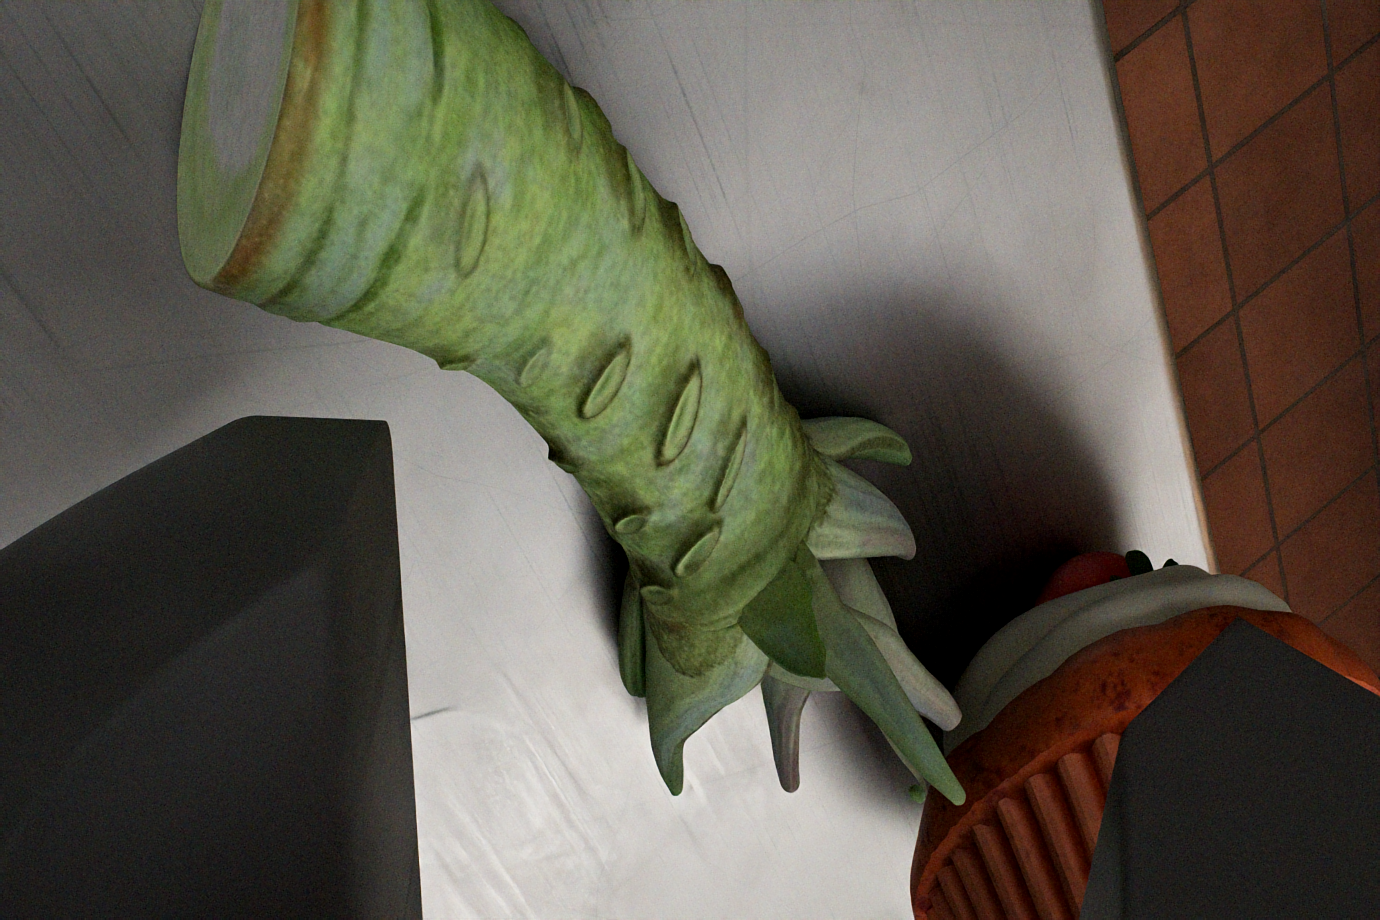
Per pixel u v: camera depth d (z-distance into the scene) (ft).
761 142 0.576
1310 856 0.274
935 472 0.686
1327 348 5.208
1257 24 4.474
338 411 0.546
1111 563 0.717
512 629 0.619
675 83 0.551
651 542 0.537
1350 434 5.457
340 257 0.414
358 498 0.352
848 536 0.572
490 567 0.602
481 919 0.677
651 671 0.606
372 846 0.383
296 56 0.388
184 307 0.506
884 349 0.644
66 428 0.506
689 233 0.516
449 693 0.618
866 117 0.592
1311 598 5.763
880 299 0.632
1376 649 6.093
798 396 0.634
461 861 0.658
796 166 0.587
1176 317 4.829
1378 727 0.326
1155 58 4.359
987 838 0.625
